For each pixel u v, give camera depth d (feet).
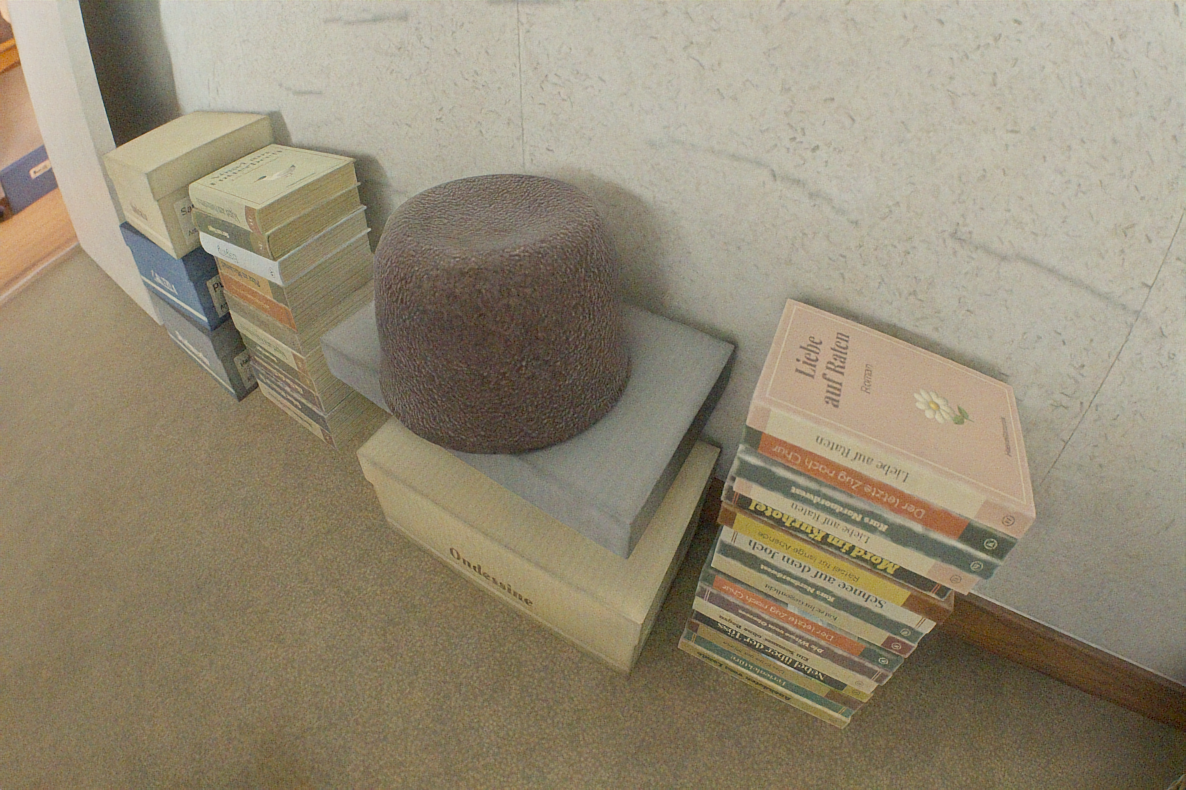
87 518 1.777
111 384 2.436
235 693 1.374
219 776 1.184
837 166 1.077
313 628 1.566
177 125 2.154
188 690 1.352
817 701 1.344
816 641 1.204
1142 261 0.741
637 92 1.241
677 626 1.616
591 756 1.333
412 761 1.300
